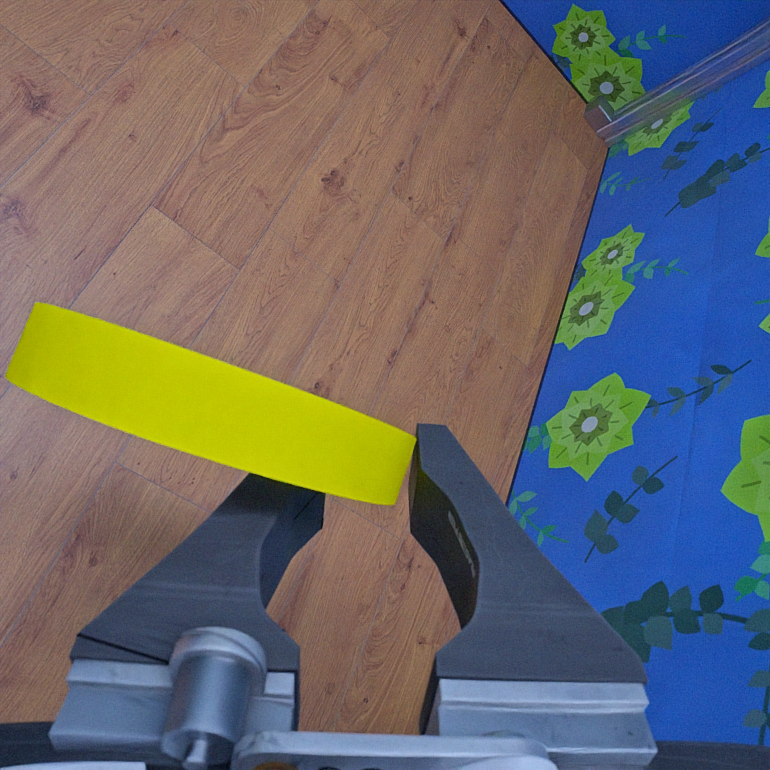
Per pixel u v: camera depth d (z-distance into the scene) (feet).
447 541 0.501
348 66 1.762
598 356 1.867
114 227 1.261
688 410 1.491
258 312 1.428
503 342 1.944
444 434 0.560
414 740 0.287
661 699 1.139
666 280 1.829
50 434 1.116
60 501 1.104
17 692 1.006
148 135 1.345
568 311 2.130
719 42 2.158
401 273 1.731
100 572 1.122
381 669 1.444
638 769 0.345
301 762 0.283
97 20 1.319
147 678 0.337
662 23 2.175
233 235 1.427
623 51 2.318
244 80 1.530
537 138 2.288
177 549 0.415
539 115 2.329
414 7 2.002
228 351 1.363
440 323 1.788
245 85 1.529
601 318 1.965
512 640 0.383
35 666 1.027
